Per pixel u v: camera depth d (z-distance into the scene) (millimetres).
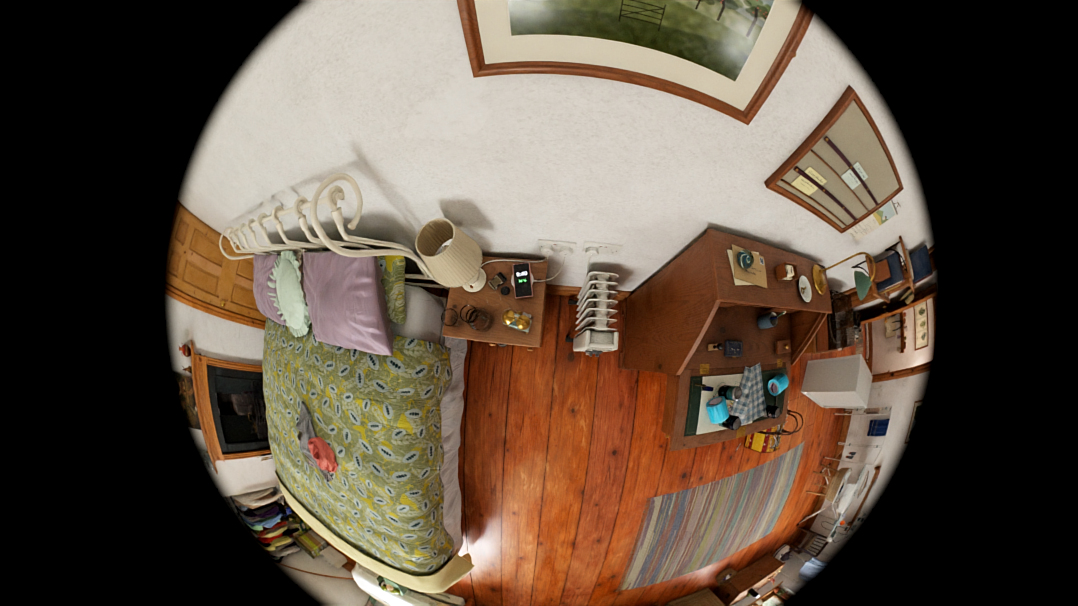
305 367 753
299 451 630
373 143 404
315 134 304
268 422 652
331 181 367
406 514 657
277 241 897
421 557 581
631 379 1510
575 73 269
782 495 1093
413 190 616
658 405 1463
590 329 1039
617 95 314
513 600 905
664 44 188
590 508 1268
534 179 576
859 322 1033
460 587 929
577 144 448
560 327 1594
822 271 571
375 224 815
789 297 578
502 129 416
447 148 462
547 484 1325
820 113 140
